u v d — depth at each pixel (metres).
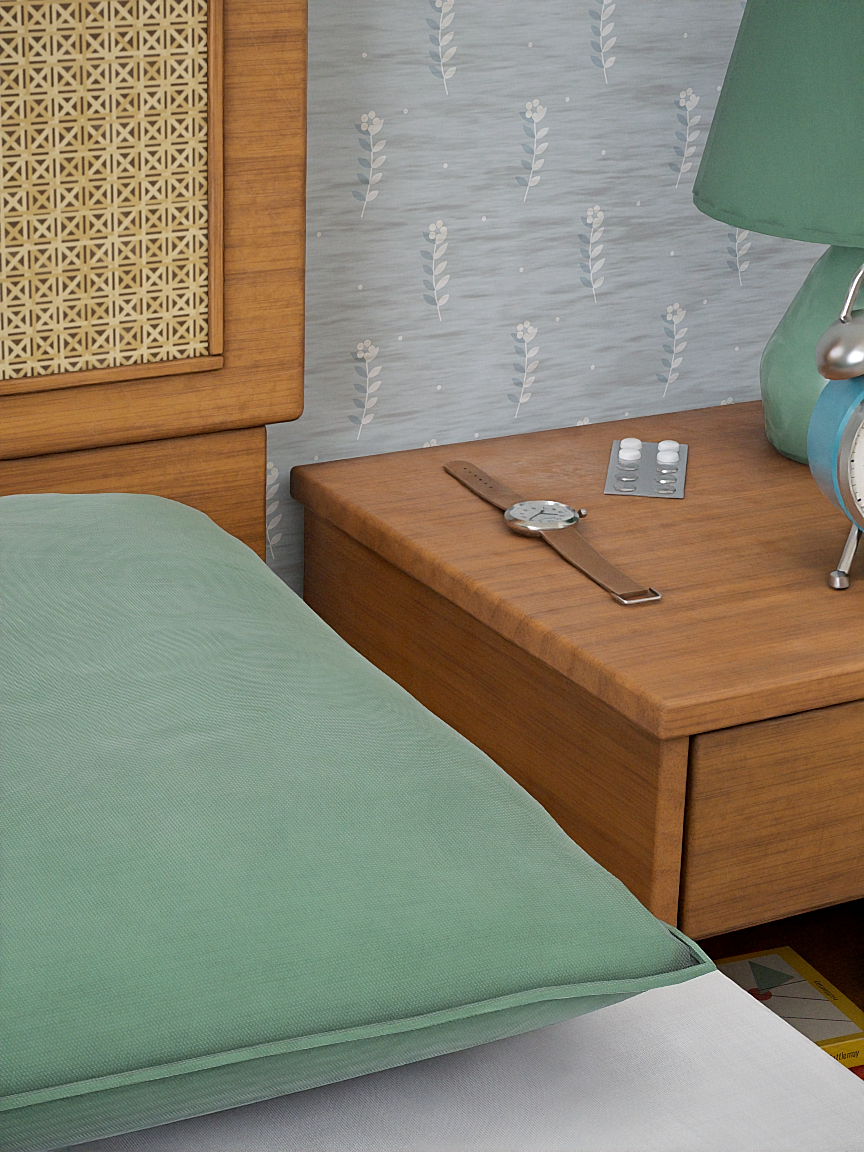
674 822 1.197
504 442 1.515
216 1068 0.848
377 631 1.414
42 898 0.850
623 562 1.328
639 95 1.515
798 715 1.212
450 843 0.917
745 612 1.266
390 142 1.444
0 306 1.294
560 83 1.486
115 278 1.320
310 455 1.483
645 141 1.527
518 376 1.536
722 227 1.575
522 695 1.283
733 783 1.204
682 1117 0.921
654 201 1.544
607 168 1.520
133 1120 0.850
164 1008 0.839
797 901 1.249
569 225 1.520
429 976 0.875
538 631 1.244
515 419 1.545
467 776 0.961
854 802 1.247
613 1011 0.990
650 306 1.567
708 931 1.227
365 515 1.390
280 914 0.866
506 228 1.499
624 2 1.490
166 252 1.329
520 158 1.489
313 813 0.910
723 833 1.211
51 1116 0.831
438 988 0.876
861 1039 1.462
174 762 0.924
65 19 1.263
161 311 1.338
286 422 1.468
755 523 1.391
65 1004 0.826
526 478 1.453
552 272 1.525
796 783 1.224
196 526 1.208
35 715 0.957
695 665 1.200
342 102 1.421
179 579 1.114
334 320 1.462
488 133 1.473
